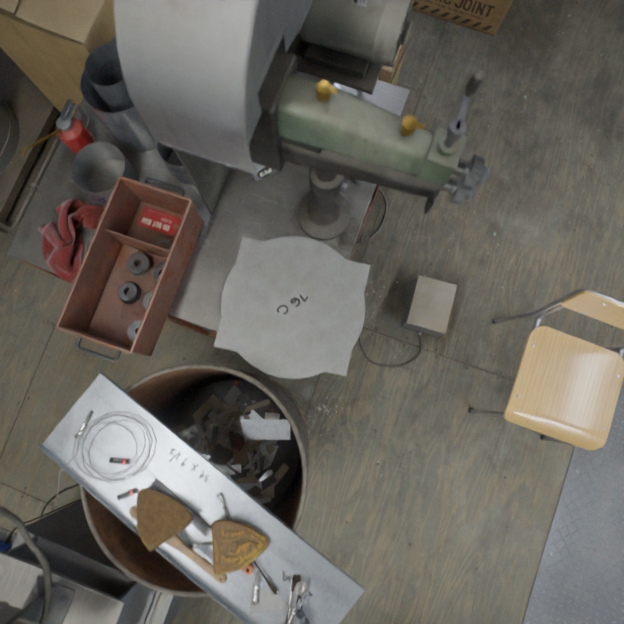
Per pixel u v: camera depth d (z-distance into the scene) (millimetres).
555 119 2263
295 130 869
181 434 1624
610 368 1647
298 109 823
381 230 2171
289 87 826
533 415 1624
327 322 1289
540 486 1987
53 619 1102
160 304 1219
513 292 2123
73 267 1314
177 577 1190
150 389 1323
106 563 1269
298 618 1070
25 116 2161
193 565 1118
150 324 1197
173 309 1300
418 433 2024
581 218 2180
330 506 1976
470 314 2107
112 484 1148
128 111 1182
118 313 1295
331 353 1275
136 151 1376
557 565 1929
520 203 2191
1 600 1115
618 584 1918
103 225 1198
